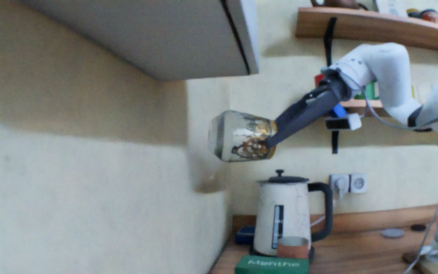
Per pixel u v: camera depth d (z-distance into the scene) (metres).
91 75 0.205
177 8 0.161
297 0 0.890
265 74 0.903
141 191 0.300
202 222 0.556
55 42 0.154
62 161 0.171
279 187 0.607
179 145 0.431
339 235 0.785
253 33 0.247
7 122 0.117
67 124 0.178
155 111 0.342
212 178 0.654
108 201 0.231
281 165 0.879
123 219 0.256
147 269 0.296
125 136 0.268
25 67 0.128
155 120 0.342
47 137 0.155
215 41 0.221
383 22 0.664
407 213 0.758
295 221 0.589
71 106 0.182
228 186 0.874
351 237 0.746
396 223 0.766
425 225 0.672
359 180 0.793
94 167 0.213
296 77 0.881
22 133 0.131
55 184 0.162
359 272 0.486
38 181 0.144
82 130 0.197
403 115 0.398
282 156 0.880
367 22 0.689
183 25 0.188
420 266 0.410
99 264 0.204
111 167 0.240
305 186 0.623
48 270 0.139
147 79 0.316
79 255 0.178
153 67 0.285
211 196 0.641
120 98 0.256
